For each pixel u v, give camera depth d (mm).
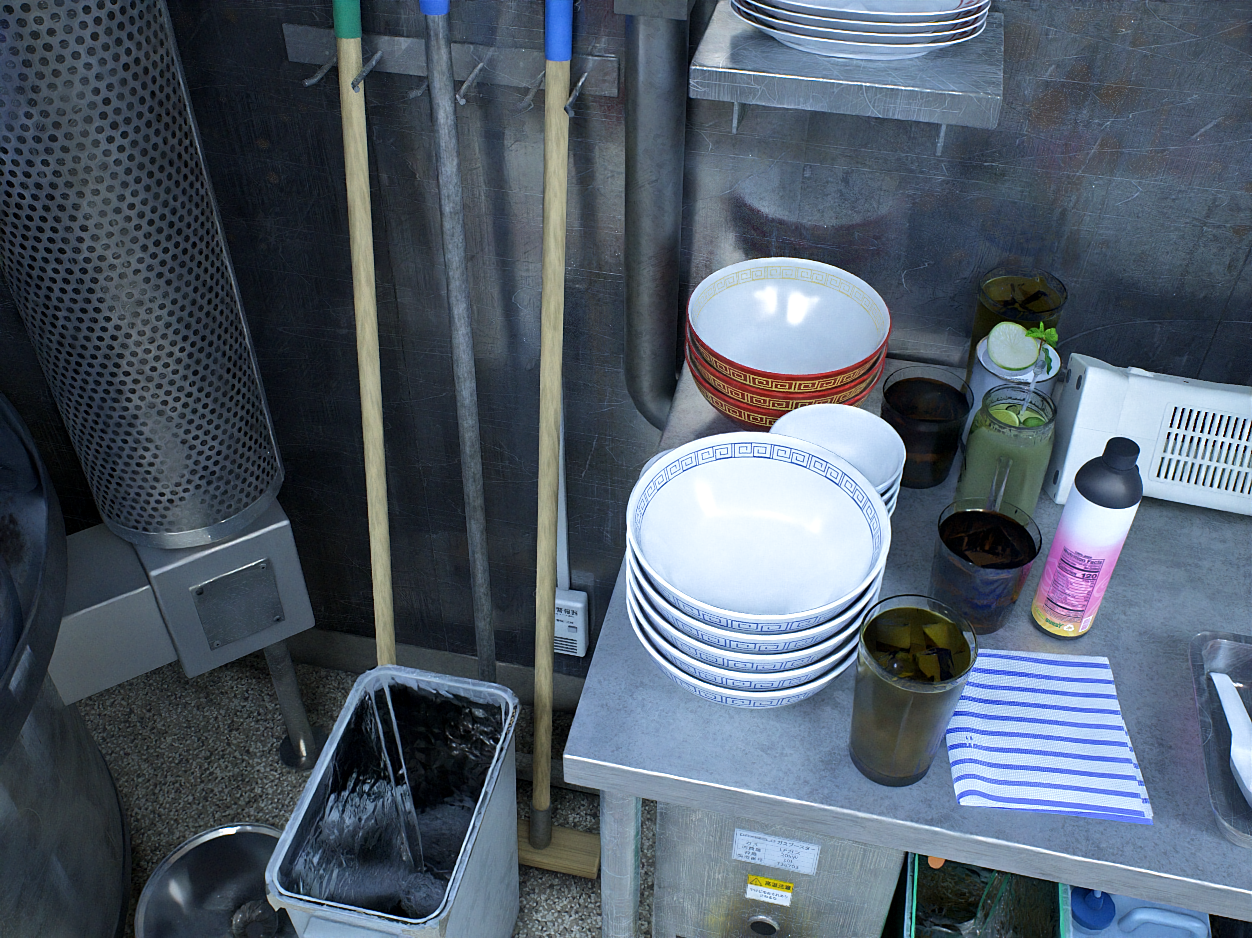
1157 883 951
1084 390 1138
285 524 1549
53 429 1834
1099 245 1269
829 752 1022
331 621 2001
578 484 1667
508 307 1492
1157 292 1290
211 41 1341
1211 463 1134
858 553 990
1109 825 975
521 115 1316
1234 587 1157
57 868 1450
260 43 1329
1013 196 1254
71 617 1482
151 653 1582
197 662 1608
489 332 1525
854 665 1088
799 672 943
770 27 1088
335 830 1465
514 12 1242
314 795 1389
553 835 1796
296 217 1473
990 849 971
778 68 1050
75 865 1500
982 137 1220
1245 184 1194
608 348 1500
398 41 1284
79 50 1076
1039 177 1234
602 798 1108
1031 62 1162
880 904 1343
